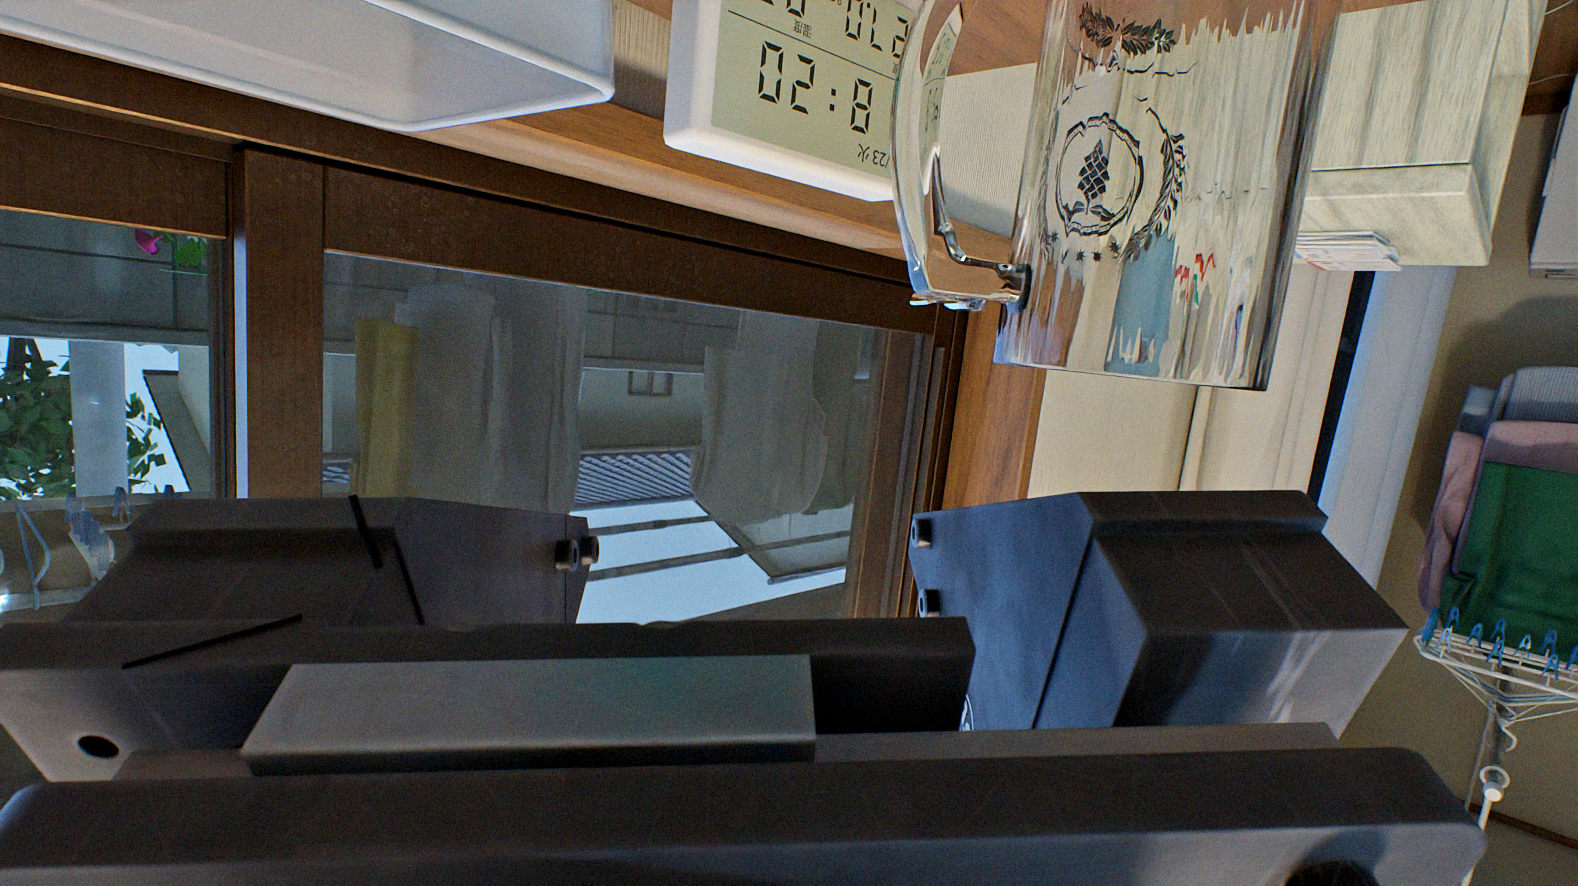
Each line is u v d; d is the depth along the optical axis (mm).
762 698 61
